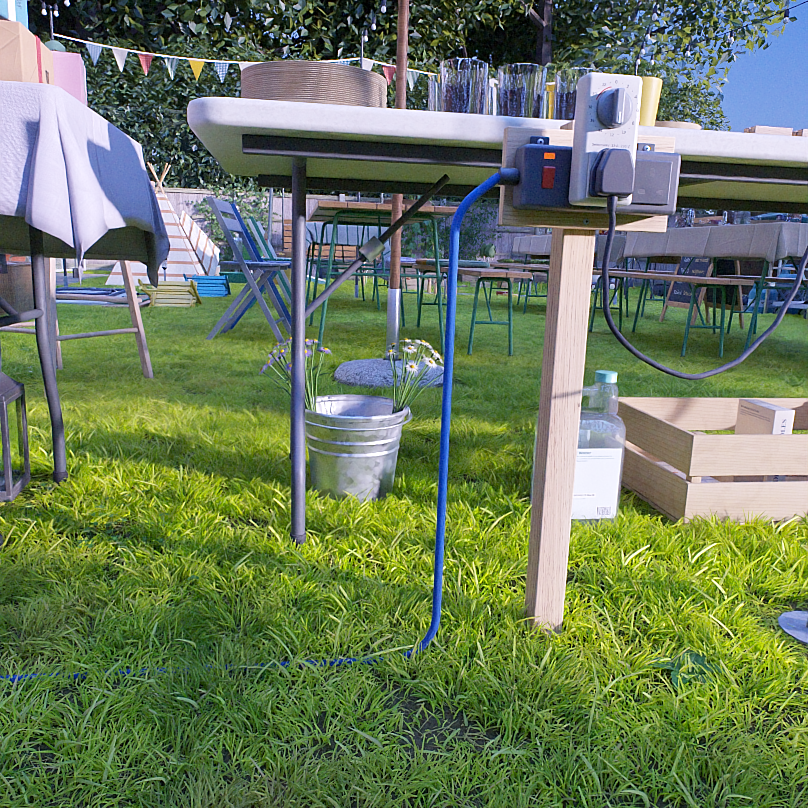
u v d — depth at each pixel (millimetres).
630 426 1740
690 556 1307
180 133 14368
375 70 14561
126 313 5477
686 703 886
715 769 773
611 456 1441
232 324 4780
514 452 1974
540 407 1016
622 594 1139
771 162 1234
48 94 1037
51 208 1038
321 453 1564
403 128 1111
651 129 1172
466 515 1476
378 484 1587
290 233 9744
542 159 853
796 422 1941
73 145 1058
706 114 15655
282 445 1937
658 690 914
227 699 856
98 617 1034
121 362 3241
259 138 1137
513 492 1617
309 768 756
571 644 1019
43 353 1520
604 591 1201
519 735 833
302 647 984
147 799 706
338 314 6028
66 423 2112
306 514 1467
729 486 1503
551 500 1007
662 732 850
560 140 893
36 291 1486
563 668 946
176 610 1077
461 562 1265
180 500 1521
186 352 3655
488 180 868
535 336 4980
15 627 1015
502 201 900
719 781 753
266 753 767
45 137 1036
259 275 4125
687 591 1185
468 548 1342
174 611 1044
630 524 1477
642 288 5494
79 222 1051
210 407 2387
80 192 1055
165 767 733
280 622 1020
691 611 1105
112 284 9081
